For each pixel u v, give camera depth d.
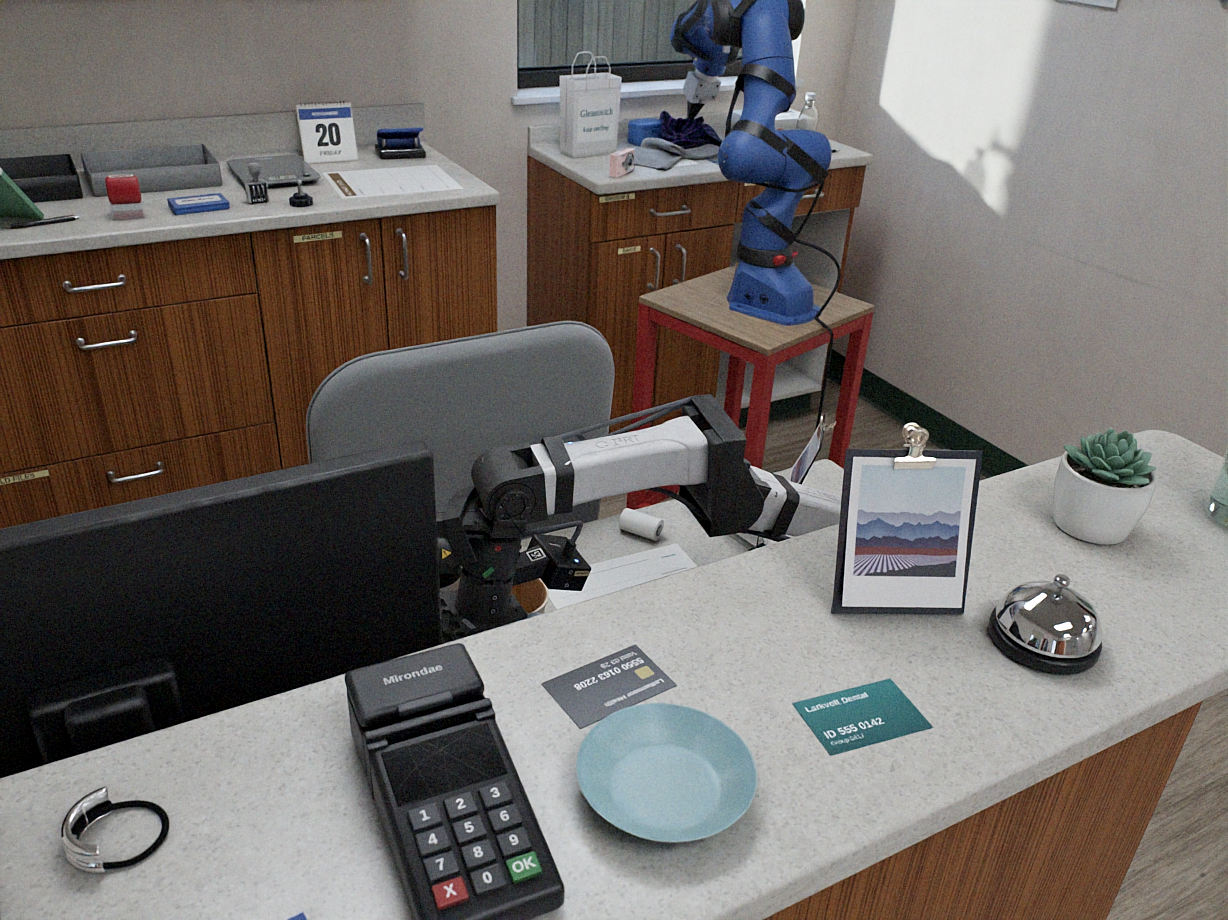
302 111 2.493
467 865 0.595
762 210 2.276
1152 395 2.635
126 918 0.592
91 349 2.133
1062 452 2.916
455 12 2.648
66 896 0.602
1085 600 0.822
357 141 2.661
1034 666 0.808
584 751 0.691
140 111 2.405
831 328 2.337
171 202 2.162
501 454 1.077
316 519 0.809
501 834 0.613
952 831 1.035
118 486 2.296
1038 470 1.085
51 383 2.126
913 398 3.385
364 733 0.653
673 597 0.871
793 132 2.230
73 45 2.282
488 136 2.845
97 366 2.155
